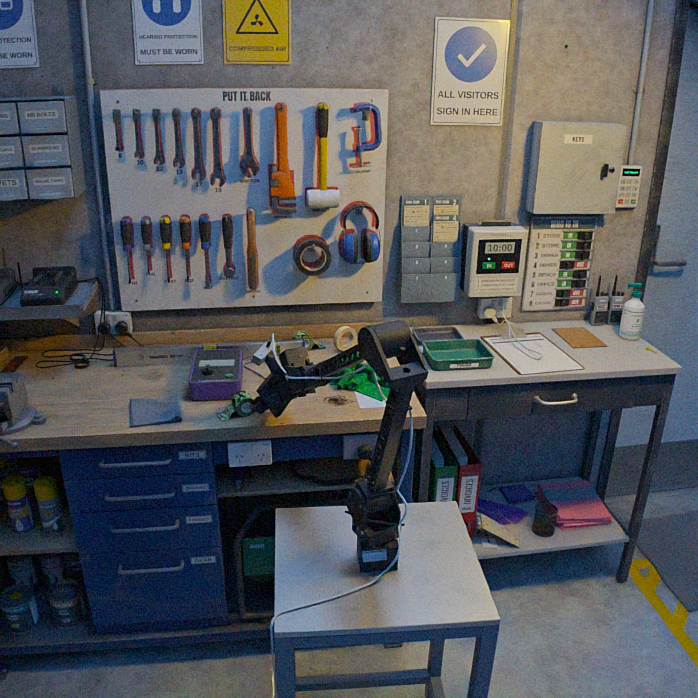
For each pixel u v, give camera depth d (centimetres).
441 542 161.5
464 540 162.3
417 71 211.9
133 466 184.8
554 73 218.6
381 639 137.9
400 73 211.3
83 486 184.8
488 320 251.4
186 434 179.5
